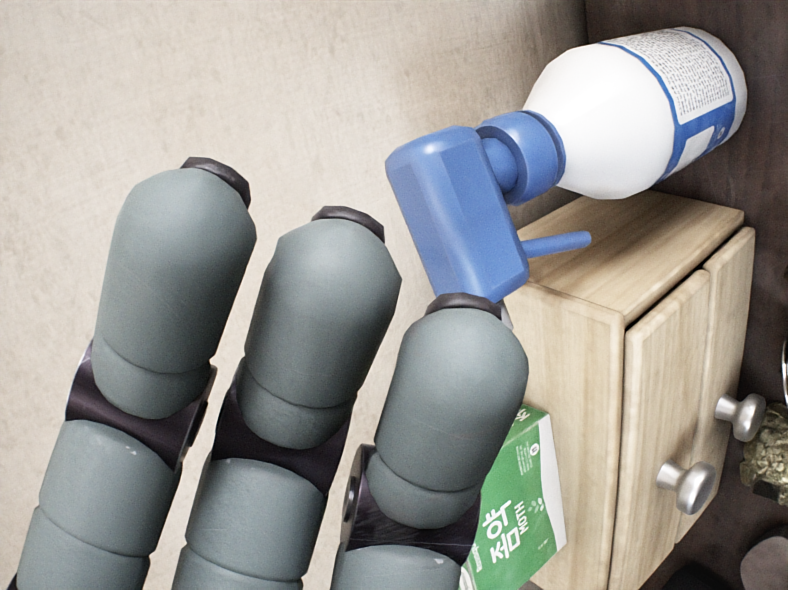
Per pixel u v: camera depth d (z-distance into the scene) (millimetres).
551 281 289
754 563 392
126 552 58
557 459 315
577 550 336
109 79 206
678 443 316
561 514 330
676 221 324
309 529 70
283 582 68
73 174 208
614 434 275
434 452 60
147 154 226
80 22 192
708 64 262
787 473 318
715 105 261
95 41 198
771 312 334
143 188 50
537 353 293
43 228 206
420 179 199
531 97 247
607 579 333
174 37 218
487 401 57
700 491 286
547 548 329
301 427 66
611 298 266
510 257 211
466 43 312
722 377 336
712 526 440
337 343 60
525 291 282
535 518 315
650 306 269
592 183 246
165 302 51
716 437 364
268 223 270
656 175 249
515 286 213
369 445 74
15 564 224
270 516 67
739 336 338
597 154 233
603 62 235
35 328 213
